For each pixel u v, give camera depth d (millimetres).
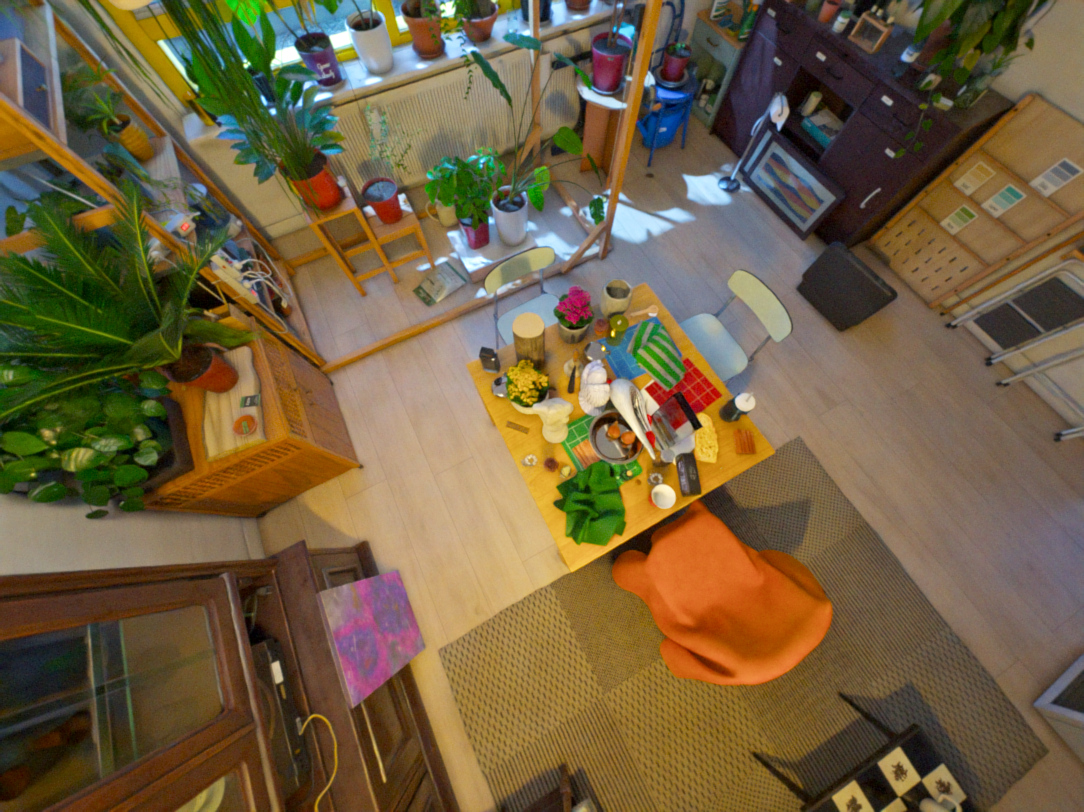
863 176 2296
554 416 1209
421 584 1927
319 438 1764
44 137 1015
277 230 2697
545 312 1964
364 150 2420
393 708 1534
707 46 2827
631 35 2307
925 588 1919
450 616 1876
